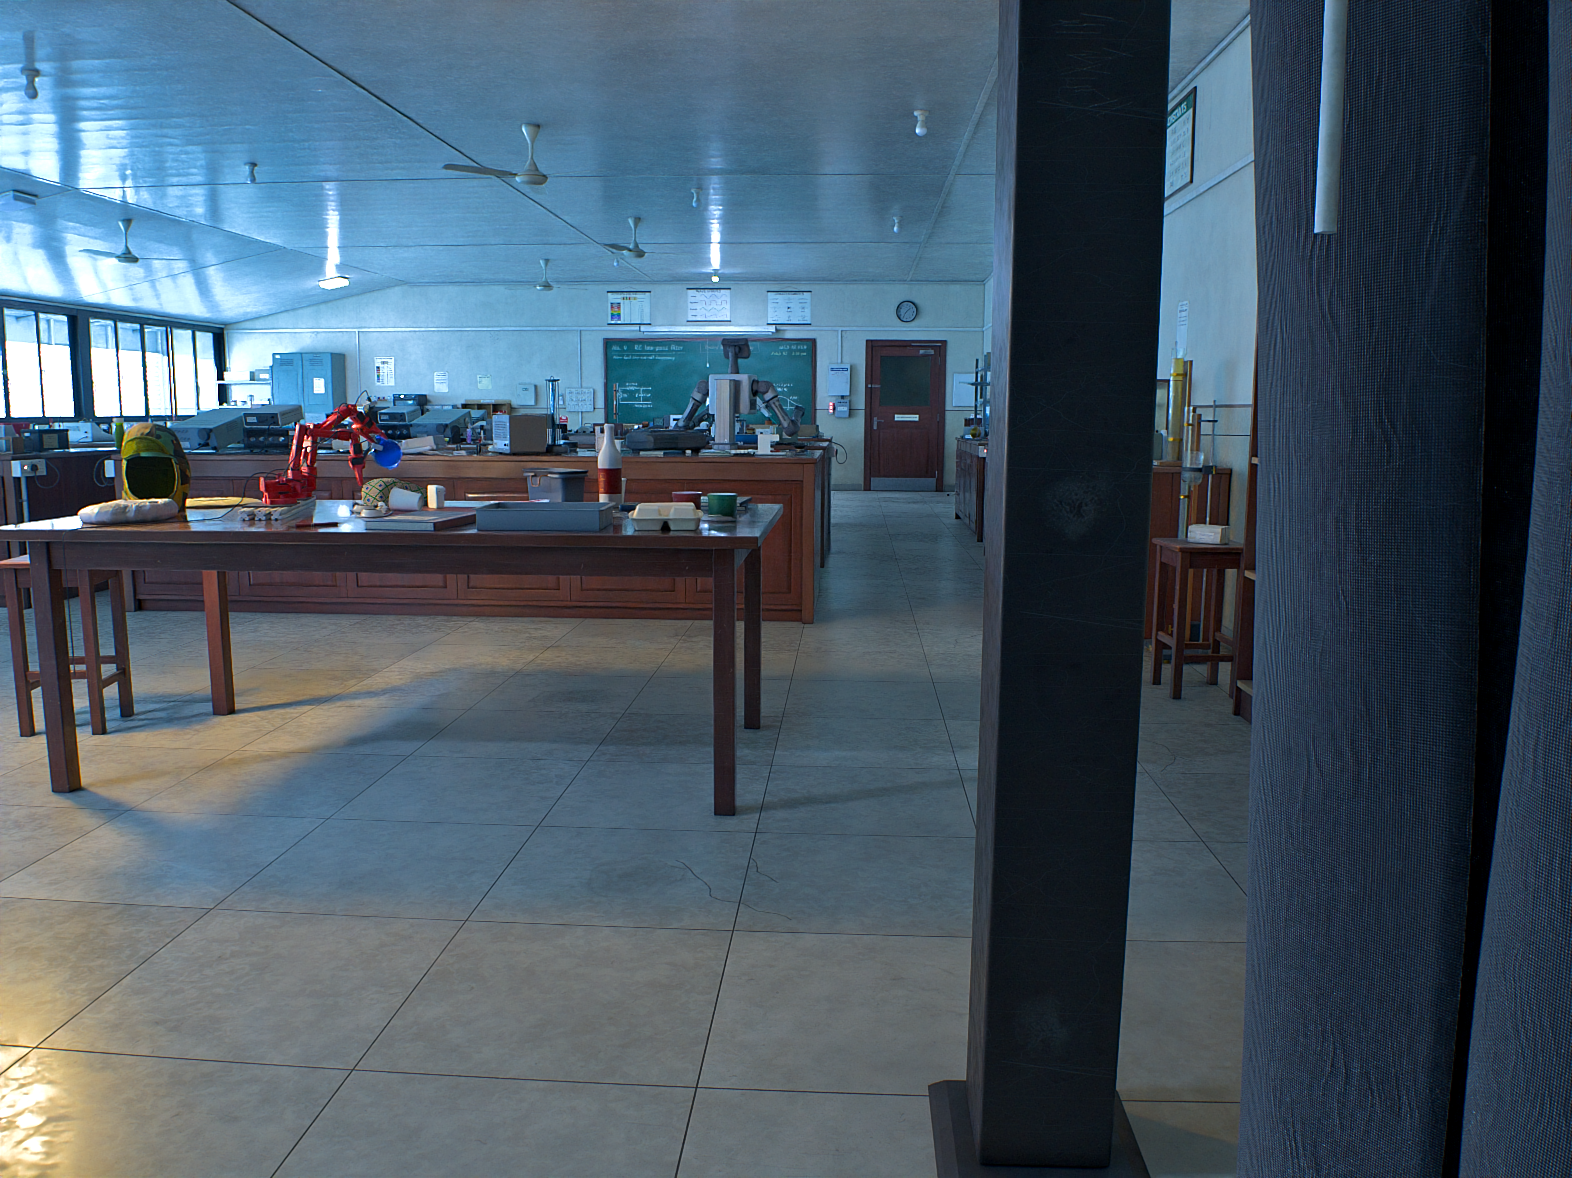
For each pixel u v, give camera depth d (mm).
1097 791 1588
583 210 10630
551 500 3617
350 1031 2061
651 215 10904
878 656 5348
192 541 3111
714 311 16434
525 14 5321
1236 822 3172
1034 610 1556
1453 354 530
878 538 10391
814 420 16558
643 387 16628
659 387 16615
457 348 16715
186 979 2236
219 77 6255
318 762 3662
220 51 5794
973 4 5164
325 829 3073
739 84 6497
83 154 8060
